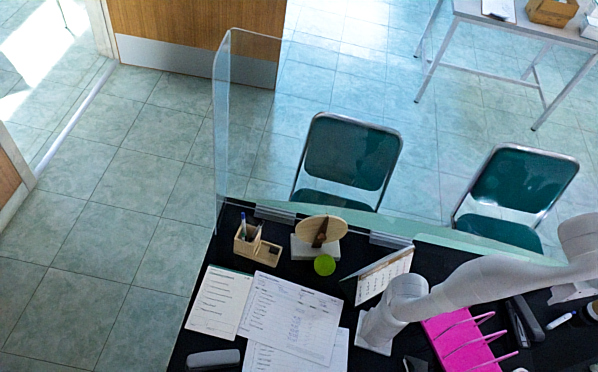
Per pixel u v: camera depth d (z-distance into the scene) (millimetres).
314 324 1259
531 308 1415
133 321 1909
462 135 3019
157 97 2762
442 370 1244
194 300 1250
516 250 1558
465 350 1273
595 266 702
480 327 1344
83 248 2075
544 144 3105
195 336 1190
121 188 2311
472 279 865
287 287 1315
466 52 3673
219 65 2831
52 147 2396
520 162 1803
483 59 3650
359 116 2965
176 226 2227
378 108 3048
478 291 859
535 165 1805
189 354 1159
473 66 3562
